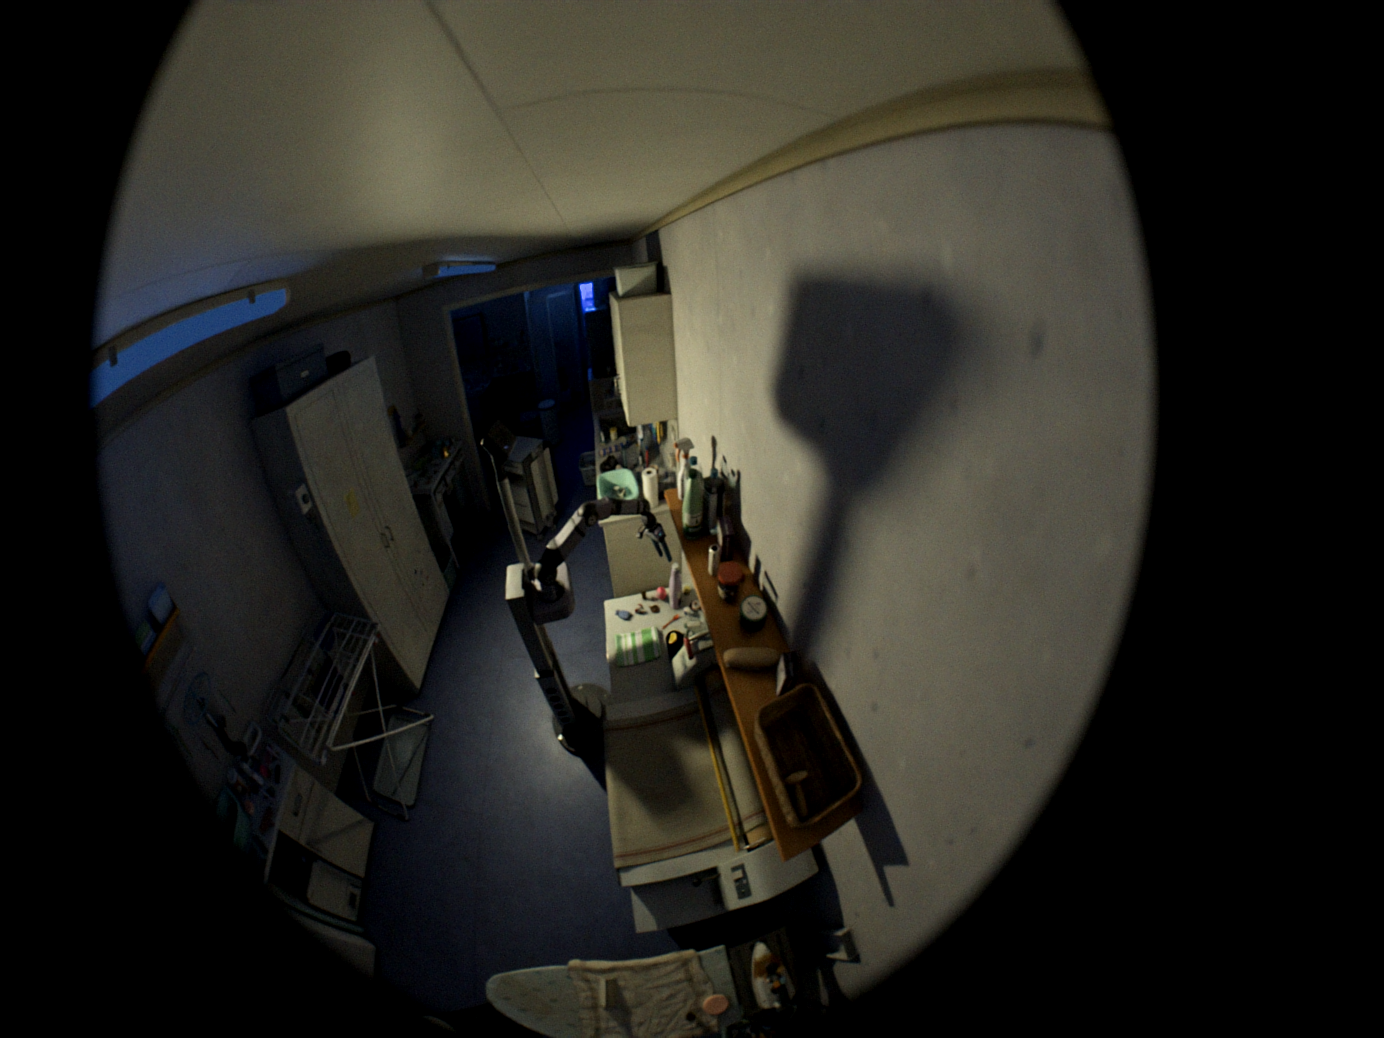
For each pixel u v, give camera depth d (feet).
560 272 10.773
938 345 0.955
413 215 2.069
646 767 2.798
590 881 2.564
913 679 0.934
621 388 7.608
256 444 3.476
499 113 1.100
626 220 5.682
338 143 0.717
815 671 1.973
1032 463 0.438
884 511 1.377
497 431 4.117
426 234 2.869
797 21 0.592
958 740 0.460
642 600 5.593
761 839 1.509
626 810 2.327
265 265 1.186
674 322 6.070
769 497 2.908
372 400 6.364
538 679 4.470
